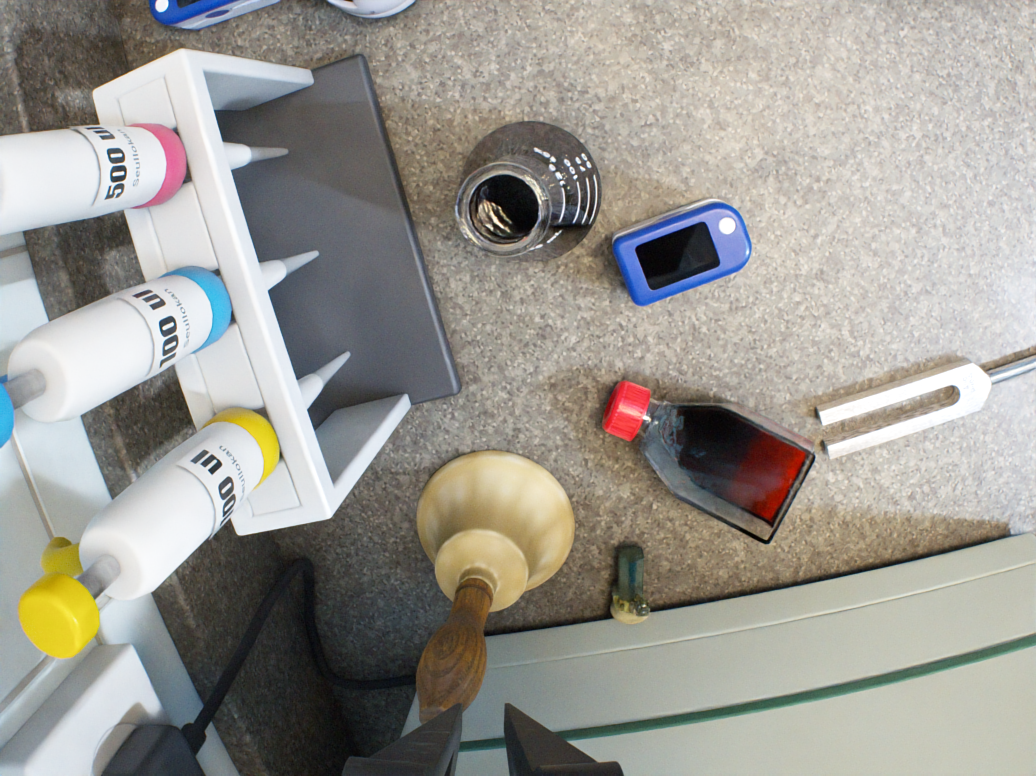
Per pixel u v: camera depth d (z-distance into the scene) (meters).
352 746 0.489
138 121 0.257
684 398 0.404
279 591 0.395
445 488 0.421
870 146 0.356
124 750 0.275
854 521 0.412
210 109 0.261
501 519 0.392
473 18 0.362
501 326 0.405
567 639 0.424
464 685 0.298
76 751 0.258
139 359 0.212
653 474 0.418
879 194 0.362
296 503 0.292
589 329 0.400
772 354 0.392
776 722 0.321
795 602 0.401
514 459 0.420
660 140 0.369
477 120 0.376
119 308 0.211
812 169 0.363
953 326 0.375
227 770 0.383
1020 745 0.257
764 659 0.364
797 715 0.321
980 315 0.371
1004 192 0.351
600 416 0.412
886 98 0.348
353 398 0.415
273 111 0.376
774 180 0.367
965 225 0.360
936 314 0.375
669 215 0.361
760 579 0.429
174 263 0.270
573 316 0.399
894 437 0.386
